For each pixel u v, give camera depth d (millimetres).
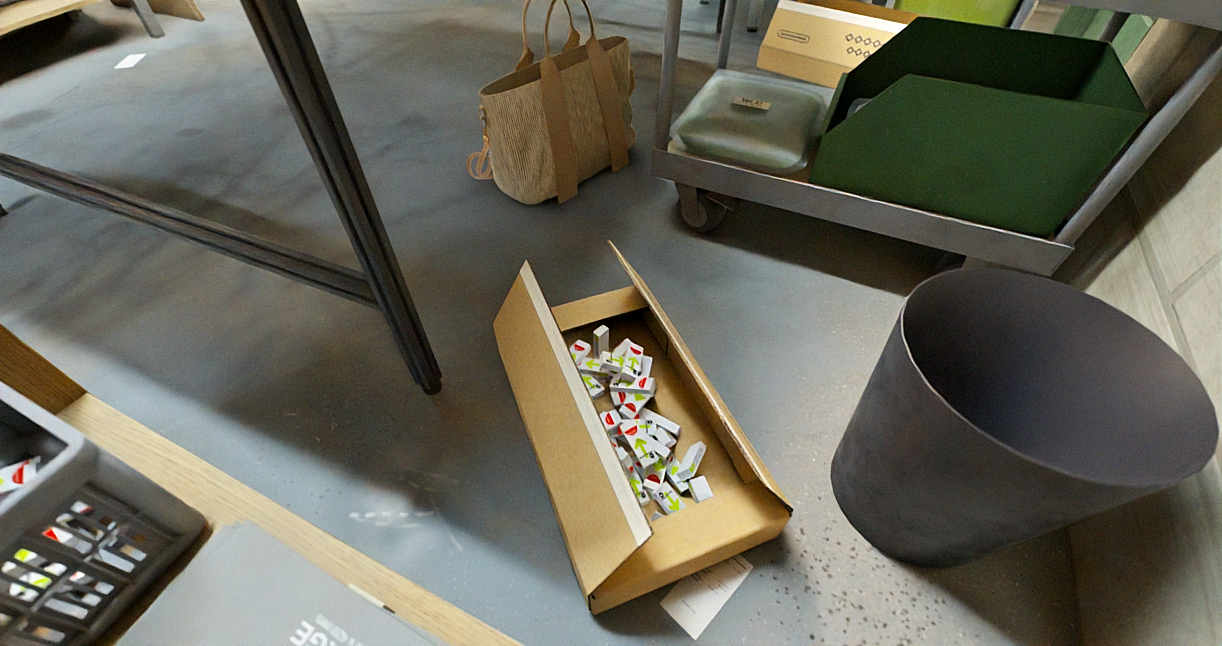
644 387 746
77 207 1182
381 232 602
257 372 858
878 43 1486
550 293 983
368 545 668
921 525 567
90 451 388
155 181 1255
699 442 739
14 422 548
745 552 662
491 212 1159
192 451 759
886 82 1037
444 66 1724
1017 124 749
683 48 1825
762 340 903
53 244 1090
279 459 750
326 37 1920
